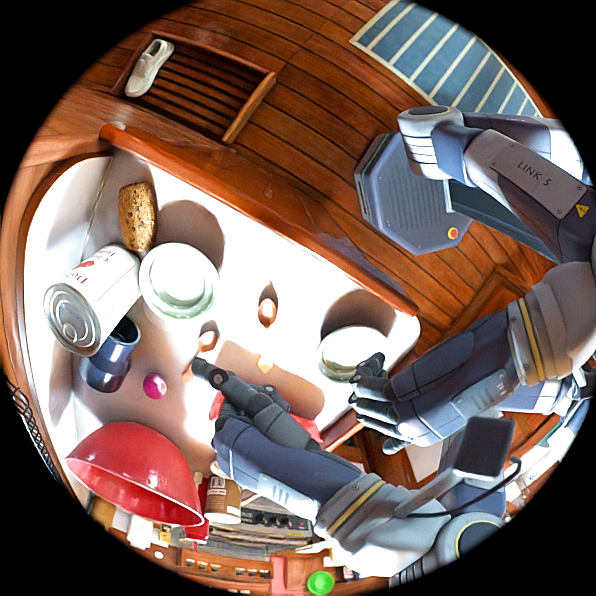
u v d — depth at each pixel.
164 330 0.325
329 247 0.258
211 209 0.265
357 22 0.759
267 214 0.238
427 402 0.150
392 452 0.211
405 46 0.814
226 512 0.411
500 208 0.630
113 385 0.282
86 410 0.404
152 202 0.248
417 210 0.953
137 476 0.275
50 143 0.119
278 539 0.867
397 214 0.957
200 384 0.370
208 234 0.276
